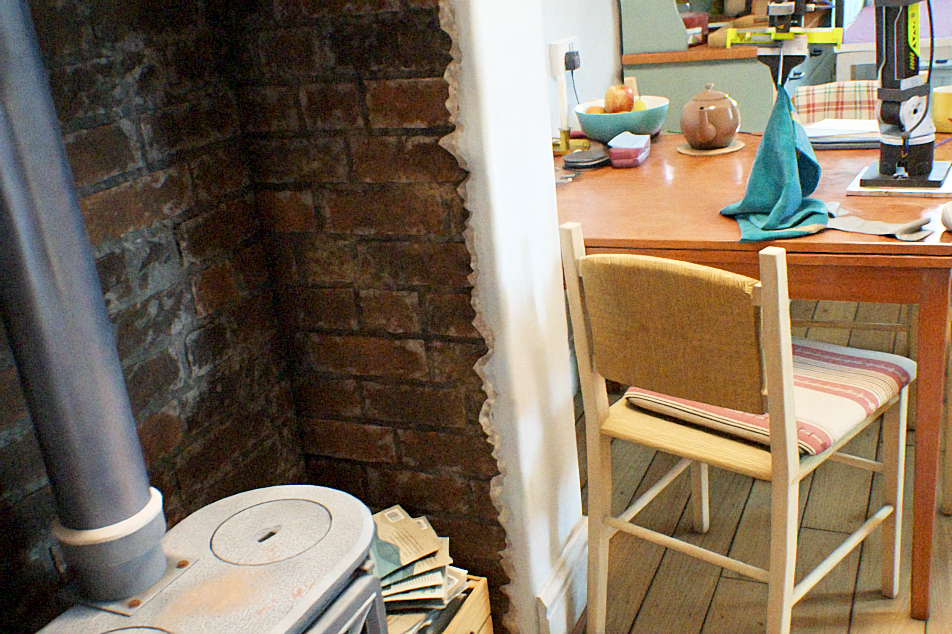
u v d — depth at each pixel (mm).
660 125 2557
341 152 1672
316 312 1812
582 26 2941
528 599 1849
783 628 1668
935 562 2084
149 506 1286
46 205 1122
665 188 2165
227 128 1698
